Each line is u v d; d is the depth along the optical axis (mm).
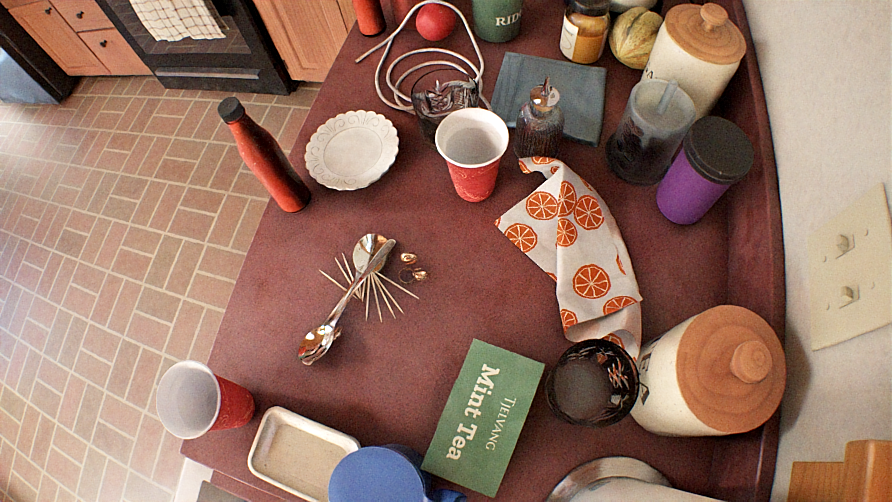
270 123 1850
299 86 1915
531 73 645
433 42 695
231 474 474
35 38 1753
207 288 1583
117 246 1704
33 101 2129
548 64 650
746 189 487
